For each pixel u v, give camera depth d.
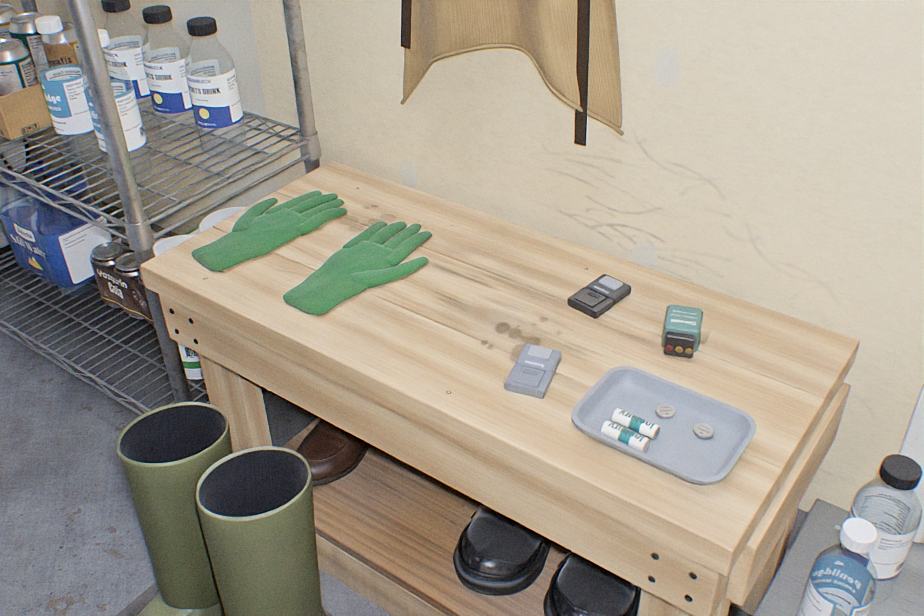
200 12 1.517
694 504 0.859
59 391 1.721
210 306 1.161
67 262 1.718
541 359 1.018
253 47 1.480
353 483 1.378
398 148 1.394
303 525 1.042
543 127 1.211
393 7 1.264
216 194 1.753
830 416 1.009
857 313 1.070
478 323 1.099
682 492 0.871
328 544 1.313
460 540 1.236
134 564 1.385
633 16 1.056
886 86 0.927
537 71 1.173
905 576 1.126
